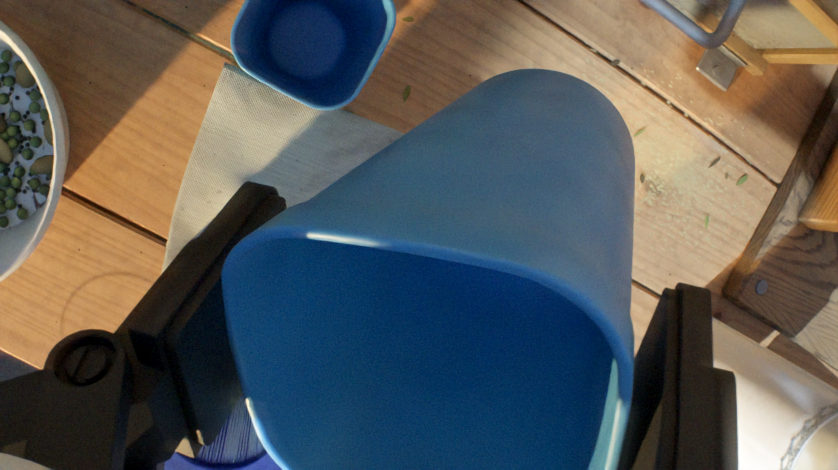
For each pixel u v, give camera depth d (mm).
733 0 350
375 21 325
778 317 471
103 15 364
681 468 80
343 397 140
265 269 113
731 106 447
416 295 164
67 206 383
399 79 403
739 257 476
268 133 395
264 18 348
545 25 411
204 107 387
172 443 103
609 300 86
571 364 145
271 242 109
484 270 178
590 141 129
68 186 382
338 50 390
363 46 343
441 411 143
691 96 440
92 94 373
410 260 166
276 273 117
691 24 346
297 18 382
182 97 383
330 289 137
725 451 91
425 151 117
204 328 102
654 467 83
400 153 118
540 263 83
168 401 99
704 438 83
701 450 82
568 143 123
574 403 134
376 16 321
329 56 390
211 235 108
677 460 81
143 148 385
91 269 394
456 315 165
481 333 161
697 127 446
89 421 83
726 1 383
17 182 364
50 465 77
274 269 116
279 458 125
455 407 143
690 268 470
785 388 353
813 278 470
